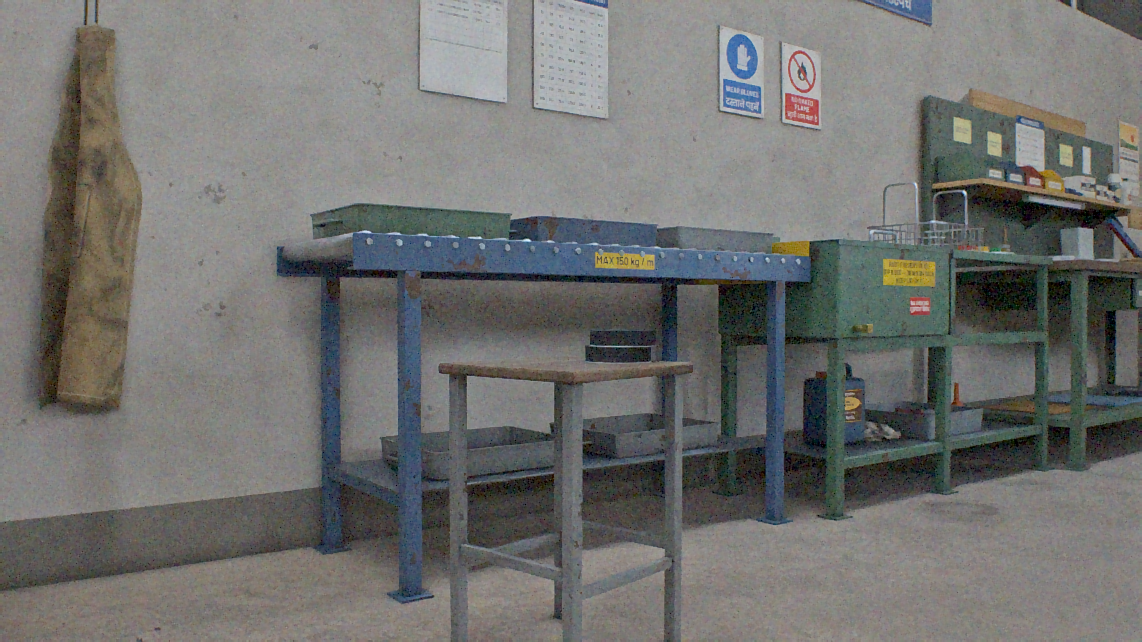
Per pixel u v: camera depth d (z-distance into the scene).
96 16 2.049
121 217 2.108
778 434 2.707
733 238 2.727
